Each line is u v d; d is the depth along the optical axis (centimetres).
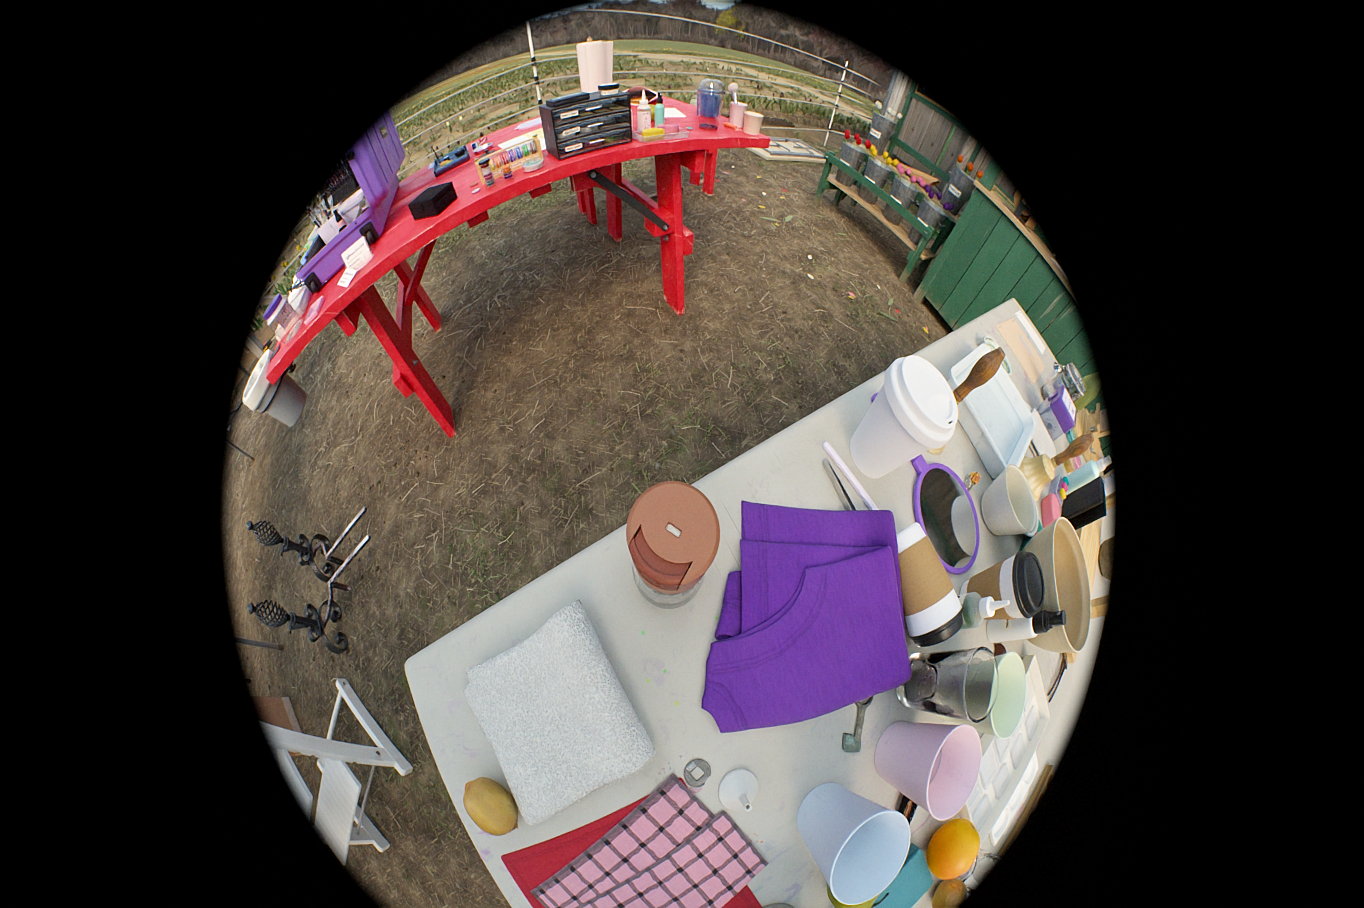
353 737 77.2
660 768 24.5
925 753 17.7
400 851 64.7
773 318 140.9
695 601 29.2
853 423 35.7
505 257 156.9
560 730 23.5
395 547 102.2
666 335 134.3
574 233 163.0
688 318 138.1
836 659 25.9
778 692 25.0
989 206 79.8
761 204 183.1
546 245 159.3
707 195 183.3
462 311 141.9
